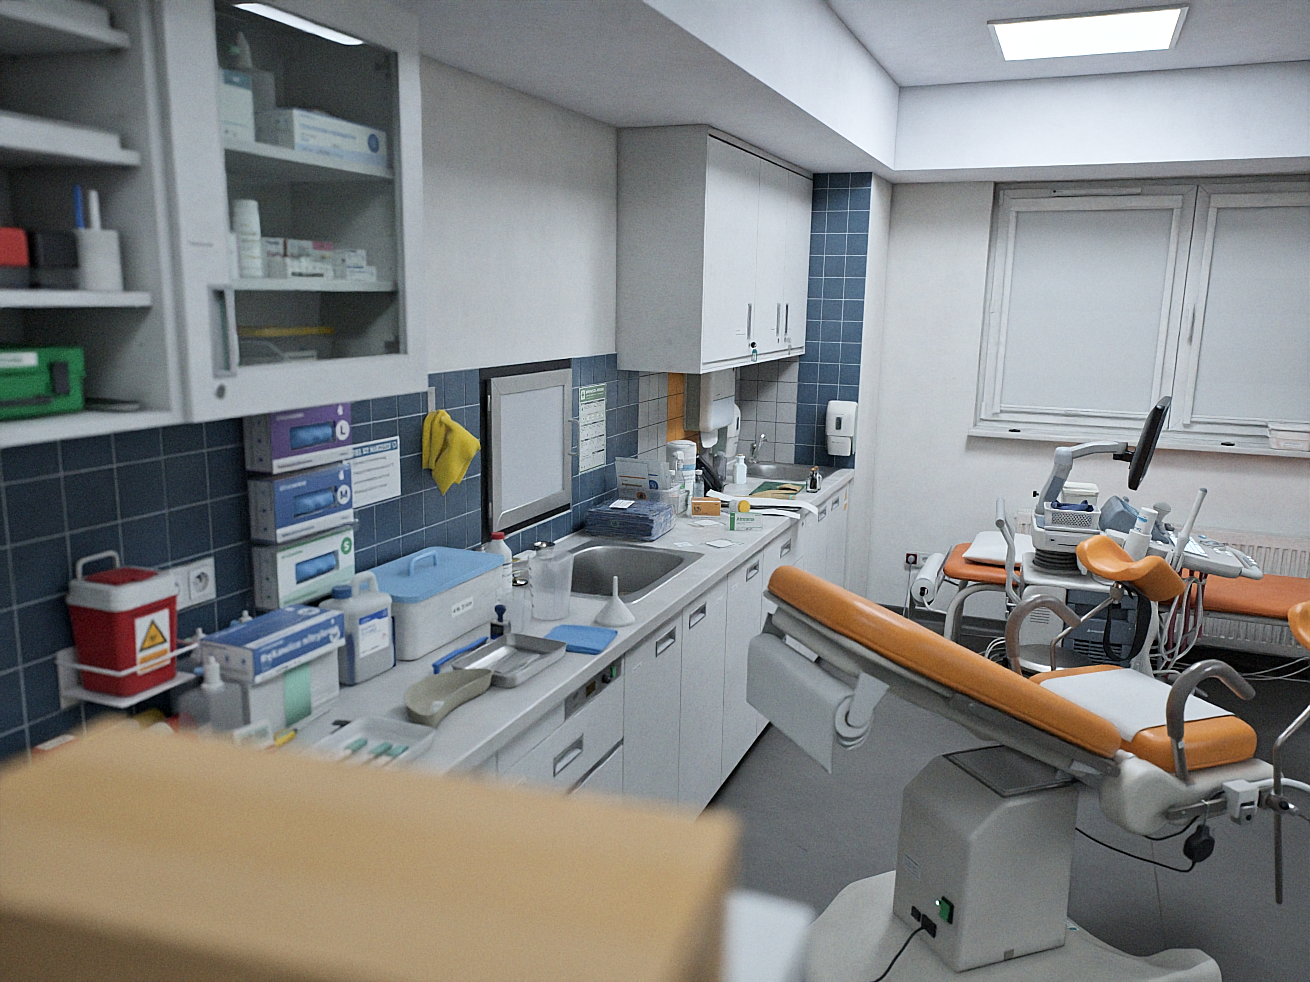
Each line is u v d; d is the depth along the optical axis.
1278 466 4.703
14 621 1.652
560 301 3.266
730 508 3.898
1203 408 4.851
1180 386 4.880
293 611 2.017
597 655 2.335
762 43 2.699
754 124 3.415
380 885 0.364
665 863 0.382
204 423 1.969
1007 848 2.419
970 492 5.238
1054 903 2.508
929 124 4.505
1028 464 5.109
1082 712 2.270
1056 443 5.043
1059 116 4.309
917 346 5.216
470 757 1.842
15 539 1.641
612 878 0.371
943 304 5.134
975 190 4.990
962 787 2.503
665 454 4.213
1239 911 2.939
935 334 5.173
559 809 0.419
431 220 2.592
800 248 4.654
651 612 2.655
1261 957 2.739
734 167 3.708
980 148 4.444
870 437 5.220
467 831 0.401
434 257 2.618
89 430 1.401
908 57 3.969
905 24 3.492
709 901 0.372
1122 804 2.311
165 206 1.483
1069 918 2.755
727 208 3.678
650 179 3.524
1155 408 3.655
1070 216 4.929
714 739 3.270
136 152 1.457
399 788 0.435
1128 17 3.342
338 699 2.062
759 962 0.499
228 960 0.331
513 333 3.014
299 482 2.111
